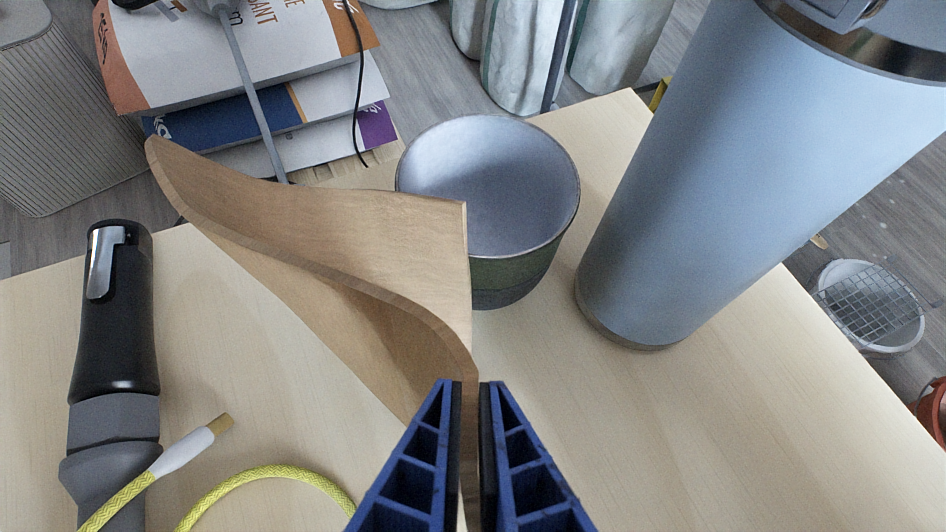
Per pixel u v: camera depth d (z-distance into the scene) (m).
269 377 0.272
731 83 0.141
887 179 1.429
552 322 0.298
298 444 0.256
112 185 1.259
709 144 0.157
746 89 0.138
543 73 1.319
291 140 1.120
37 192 1.154
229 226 0.189
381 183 0.342
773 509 0.253
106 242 0.269
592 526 0.060
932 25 0.104
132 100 0.873
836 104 0.124
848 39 0.113
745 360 0.293
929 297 1.238
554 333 0.294
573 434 0.266
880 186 1.414
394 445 0.258
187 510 0.238
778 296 0.316
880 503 0.258
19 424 0.253
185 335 0.281
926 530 0.252
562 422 0.269
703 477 0.259
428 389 0.128
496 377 0.279
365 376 0.170
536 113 1.481
